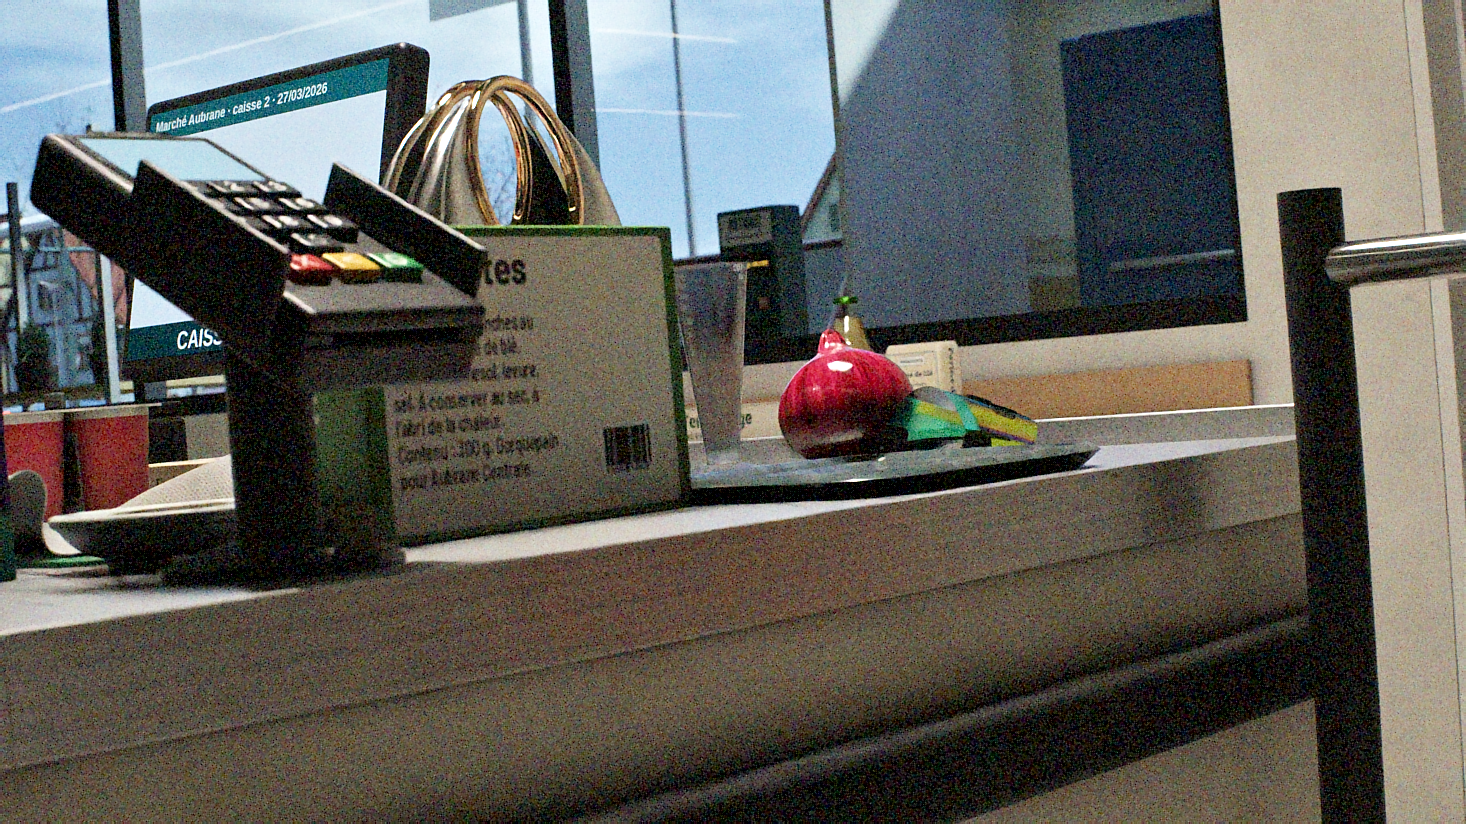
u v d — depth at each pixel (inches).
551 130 51.49
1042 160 322.72
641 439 42.51
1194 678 45.55
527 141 52.12
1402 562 142.76
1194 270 250.71
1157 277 253.71
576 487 41.10
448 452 38.75
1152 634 46.71
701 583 35.94
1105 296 258.08
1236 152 148.78
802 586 37.76
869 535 39.16
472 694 32.90
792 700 38.14
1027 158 319.91
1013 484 42.45
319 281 32.02
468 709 32.82
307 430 33.75
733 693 37.06
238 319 31.43
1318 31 144.53
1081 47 258.28
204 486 44.70
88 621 27.66
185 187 32.11
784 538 37.49
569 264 41.32
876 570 39.24
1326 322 47.29
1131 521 45.44
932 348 156.26
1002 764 40.44
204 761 29.36
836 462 49.83
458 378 33.37
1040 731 41.38
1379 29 141.84
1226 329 149.96
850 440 55.15
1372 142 142.61
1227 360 150.03
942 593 41.41
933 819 38.89
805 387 55.34
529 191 52.35
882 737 38.62
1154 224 253.59
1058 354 158.31
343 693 30.54
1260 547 50.33
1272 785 50.20
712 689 36.70
